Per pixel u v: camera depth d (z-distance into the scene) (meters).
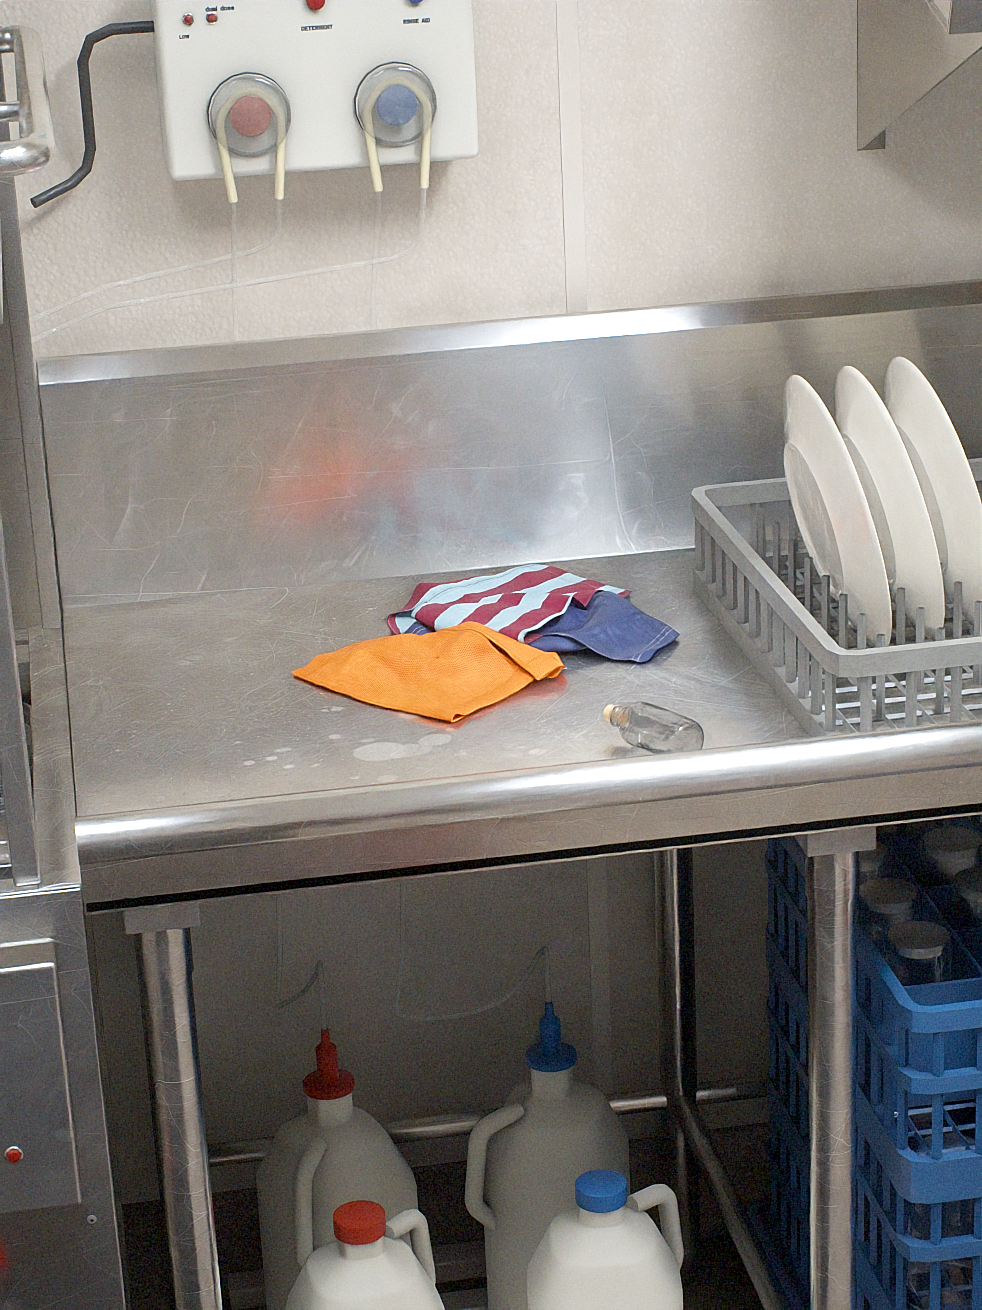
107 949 3.037
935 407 2.498
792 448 2.545
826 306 2.881
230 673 2.649
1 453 2.735
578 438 2.876
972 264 2.937
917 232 2.914
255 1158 3.030
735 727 2.469
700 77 2.819
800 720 2.467
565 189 2.833
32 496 2.737
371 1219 2.593
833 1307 2.475
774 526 2.708
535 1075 2.856
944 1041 2.535
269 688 2.607
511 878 3.091
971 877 2.811
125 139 2.743
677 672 2.601
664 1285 2.623
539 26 2.774
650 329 2.851
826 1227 2.447
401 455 2.850
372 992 3.110
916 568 2.497
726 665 2.612
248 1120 3.138
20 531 2.765
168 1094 2.292
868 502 2.565
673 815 2.259
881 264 2.920
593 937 3.131
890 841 2.892
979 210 2.918
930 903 2.664
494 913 3.102
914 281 2.932
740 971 3.181
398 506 2.868
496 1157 2.859
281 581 2.874
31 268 2.770
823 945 2.352
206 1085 3.114
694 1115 3.044
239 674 2.645
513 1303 2.897
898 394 2.575
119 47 2.712
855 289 2.899
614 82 2.806
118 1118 3.110
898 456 2.460
